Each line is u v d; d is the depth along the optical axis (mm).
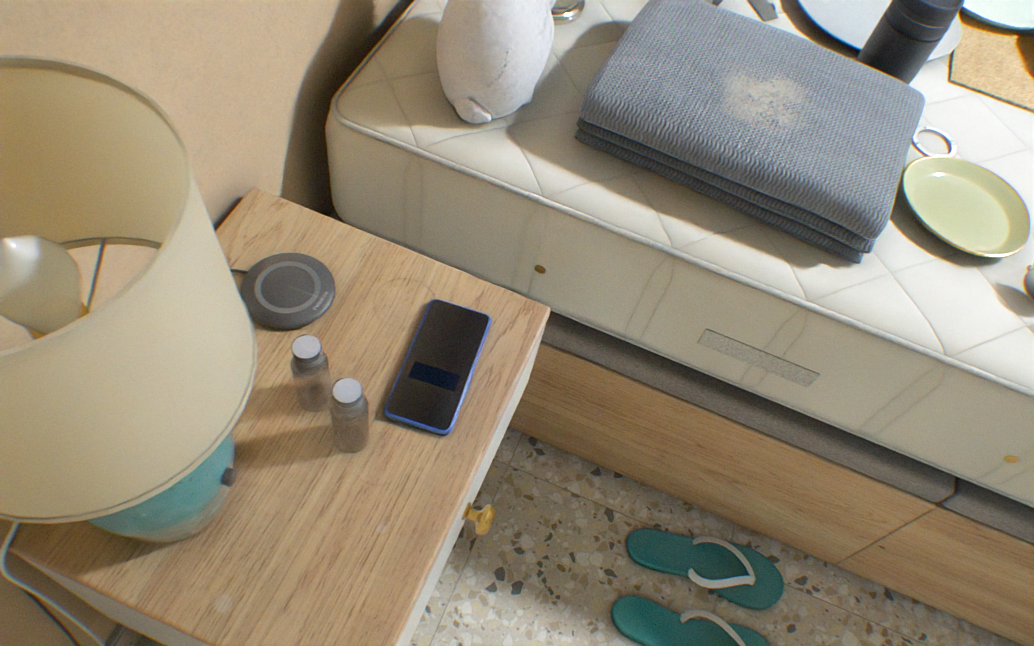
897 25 975
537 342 867
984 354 872
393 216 1035
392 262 868
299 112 969
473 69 878
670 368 1073
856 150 892
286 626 651
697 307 947
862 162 882
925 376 892
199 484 597
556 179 924
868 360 905
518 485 1318
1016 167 1052
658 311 981
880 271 914
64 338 334
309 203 1107
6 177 481
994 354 873
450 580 1218
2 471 395
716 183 925
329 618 659
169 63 696
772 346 951
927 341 875
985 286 924
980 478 1003
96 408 382
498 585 1224
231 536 685
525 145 946
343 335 809
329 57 987
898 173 888
